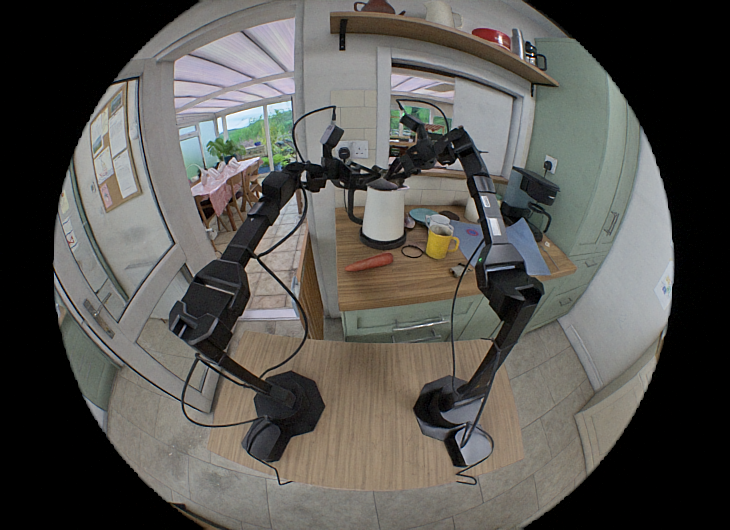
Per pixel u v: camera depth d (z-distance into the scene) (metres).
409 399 0.510
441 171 0.956
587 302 1.073
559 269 0.656
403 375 0.571
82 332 0.437
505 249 0.295
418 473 0.331
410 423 0.452
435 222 0.760
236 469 0.636
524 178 0.769
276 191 0.326
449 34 0.399
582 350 1.039
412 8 0.388
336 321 1.580
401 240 0.762
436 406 0.429
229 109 3.481
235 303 0.227
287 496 0.569
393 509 0.535
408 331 0.739
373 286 0.609
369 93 0.689
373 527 0.434
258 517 0.389
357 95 0.691
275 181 0.326
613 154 0.359
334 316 1.592
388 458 0.374
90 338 0.552
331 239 1.152
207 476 0.516
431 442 0.401
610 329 0.766
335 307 1.523
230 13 0.262
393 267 0.675
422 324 0.652
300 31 0.460
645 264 0.439
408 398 0.512
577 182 0.592
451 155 0.374
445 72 0.656
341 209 1.010
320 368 0.589
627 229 0.611
